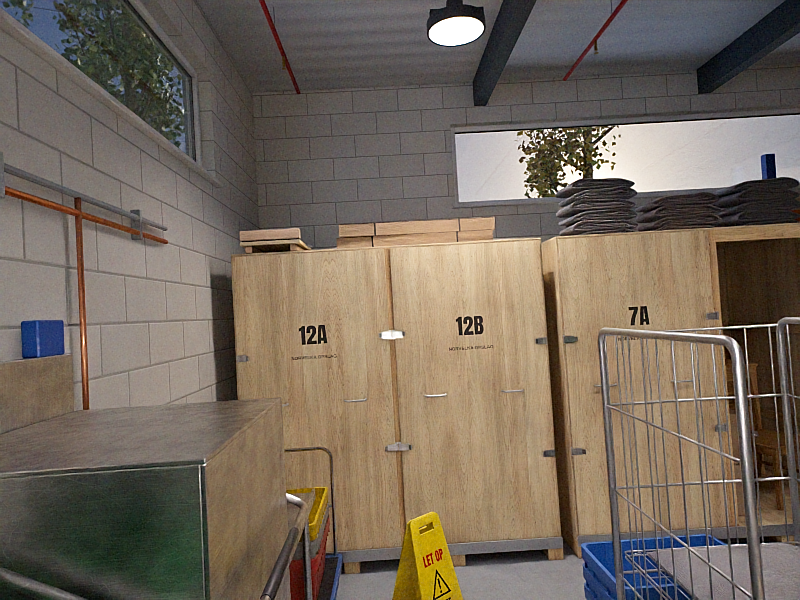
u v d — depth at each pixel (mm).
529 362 3590
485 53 4557
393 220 5168
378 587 3329
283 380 3553
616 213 4022
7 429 1559
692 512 3580
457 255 3603
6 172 1663
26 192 1792
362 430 3553
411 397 3567
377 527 3535
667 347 3612
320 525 2901
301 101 5186
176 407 1808
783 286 4422
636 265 3626
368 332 3575
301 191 5158
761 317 4697
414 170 5187
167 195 2962
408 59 4681
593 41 4148
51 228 1913
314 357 3561
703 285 3631
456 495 3552
